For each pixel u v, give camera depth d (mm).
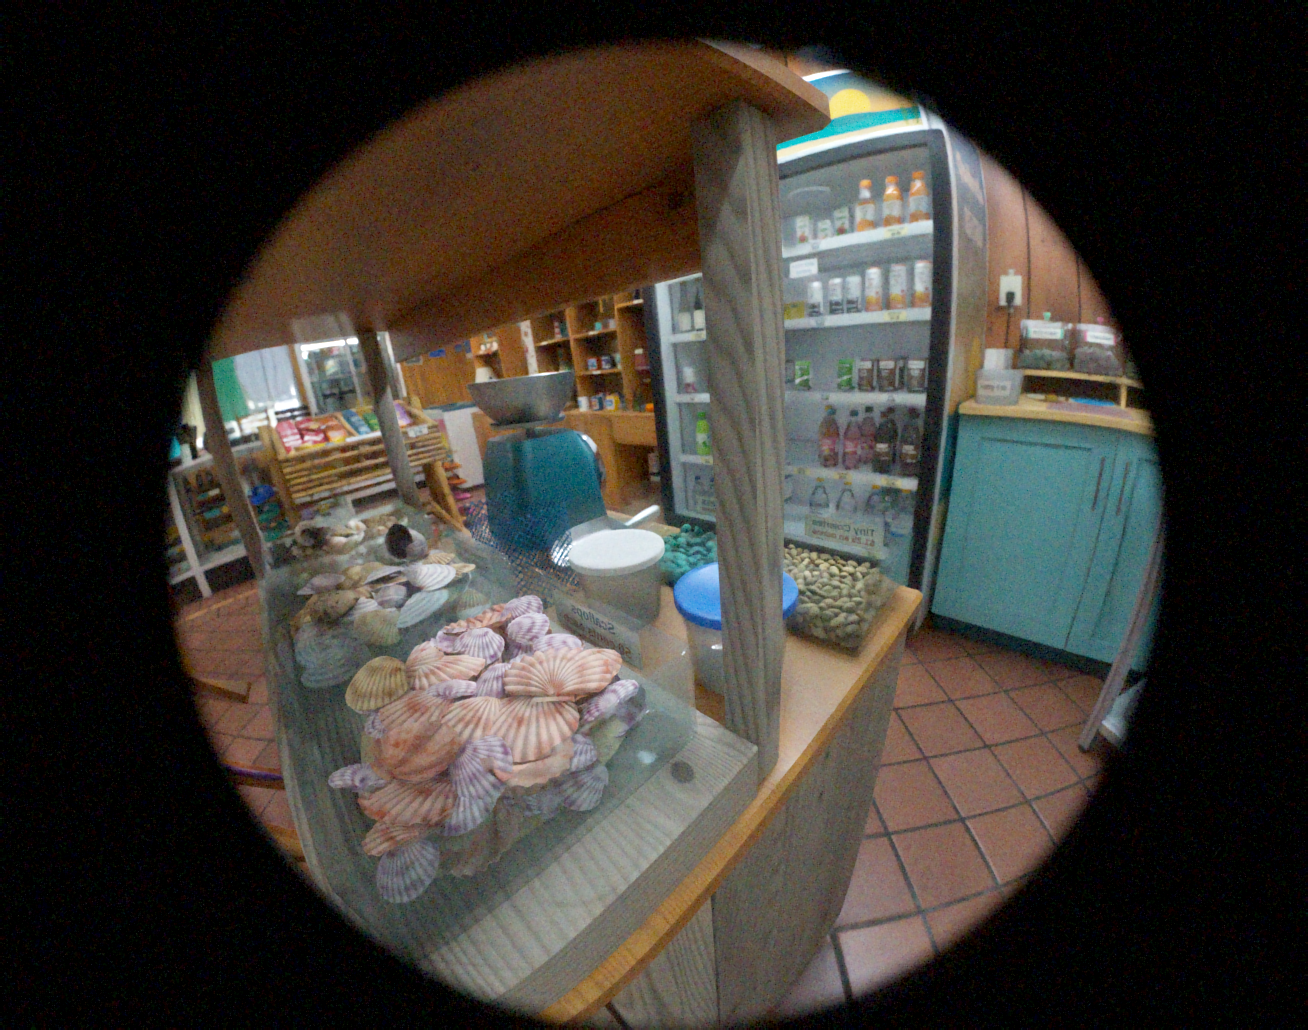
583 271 301
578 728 250
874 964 706
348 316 482
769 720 278
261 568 583
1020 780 1031
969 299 1316
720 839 258
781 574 246
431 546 528
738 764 254
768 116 160
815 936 627
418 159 163
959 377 1357
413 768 203
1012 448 1288
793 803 330
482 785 206
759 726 270
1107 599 1201
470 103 128
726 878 269
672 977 252
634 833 219
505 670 265
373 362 641
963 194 1128
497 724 235
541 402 657
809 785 349
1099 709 999
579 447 741
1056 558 1289
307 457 1769
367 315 502
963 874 842
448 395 5195
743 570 233
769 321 189
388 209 211
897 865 900
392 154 151
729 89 141
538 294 346
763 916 360
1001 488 1349
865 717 438
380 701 249
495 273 380
